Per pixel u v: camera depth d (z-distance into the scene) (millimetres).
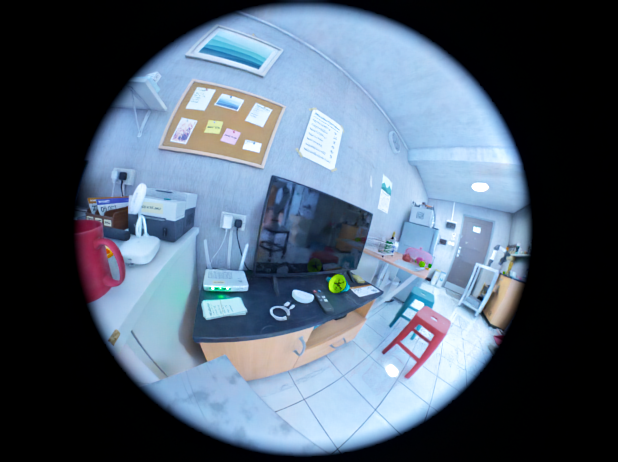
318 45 390
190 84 246
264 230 494
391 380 374
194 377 68
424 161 1223
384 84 598
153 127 245
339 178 840
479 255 1316
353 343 754
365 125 861
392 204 1333
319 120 653
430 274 2414
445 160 932
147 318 91
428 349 363
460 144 680
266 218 487
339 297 583
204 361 318
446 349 460
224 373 96
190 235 363
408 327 563
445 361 352
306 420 196
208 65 242
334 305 512
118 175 189
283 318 371
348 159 844
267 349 326
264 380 386
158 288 147
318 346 492
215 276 441
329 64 535
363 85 706
